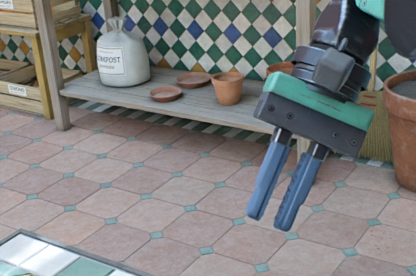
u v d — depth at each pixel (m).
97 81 3.060
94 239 2.165
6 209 2.399
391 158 2.484
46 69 2.951
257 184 0.473
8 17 3.128
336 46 0.455
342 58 0.405
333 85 0.406
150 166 2.643
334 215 2.194
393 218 2.149
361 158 2.571
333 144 0.463
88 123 3.126
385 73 2.566
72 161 2.743
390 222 2.128
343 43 0.410
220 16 2.896
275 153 0.469
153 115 3.161
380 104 2.461
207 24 2.953
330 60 0.401
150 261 2.025
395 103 2.172
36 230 2.246
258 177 0.478
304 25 2.147
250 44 2.867
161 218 2.258
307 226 2.143
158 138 2.899
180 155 2.719
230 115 2.547
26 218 2.327
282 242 2.067
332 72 0.401
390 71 2.552
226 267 1.965
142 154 2.755
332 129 0.462
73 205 2.390
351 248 2.010
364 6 0.433
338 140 0.463
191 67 3.099
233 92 2.611
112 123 3.103
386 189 2.330
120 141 2.898
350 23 0.454
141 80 2.955
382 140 2.489
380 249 1.992
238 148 2.740
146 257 2.047
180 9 3.004
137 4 3.136
